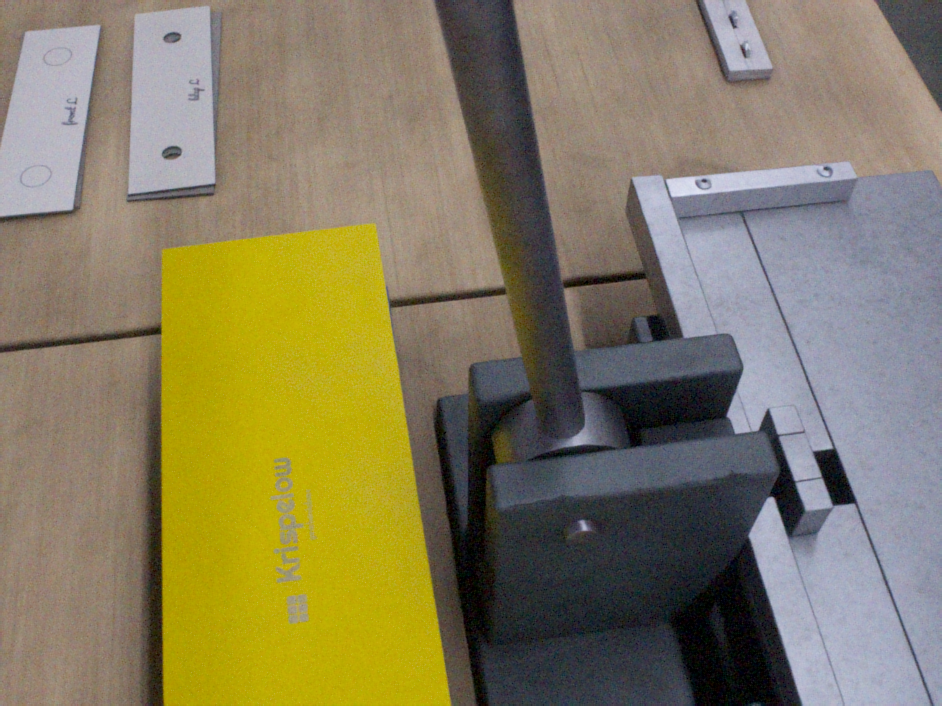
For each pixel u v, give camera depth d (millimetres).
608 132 650
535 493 351
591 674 445
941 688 382
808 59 689
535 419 368
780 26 709
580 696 440
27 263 593
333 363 443
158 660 462
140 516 502
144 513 503
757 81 677
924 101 666
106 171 634
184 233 605
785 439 418
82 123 653
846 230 510
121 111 665
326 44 700
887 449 440
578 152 640
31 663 461
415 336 562
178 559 392
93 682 456
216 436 423
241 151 643
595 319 568
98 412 536
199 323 455
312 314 457
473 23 218
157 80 675
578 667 447
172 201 620
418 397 540
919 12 2145
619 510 361
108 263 593
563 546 378
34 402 540
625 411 391
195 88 670
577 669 447
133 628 470
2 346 563
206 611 381
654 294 492
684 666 447
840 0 725
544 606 422
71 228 608
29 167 632
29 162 634
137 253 597
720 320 479
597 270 587
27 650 465
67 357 556
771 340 472
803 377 461
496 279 584
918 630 395
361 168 634
